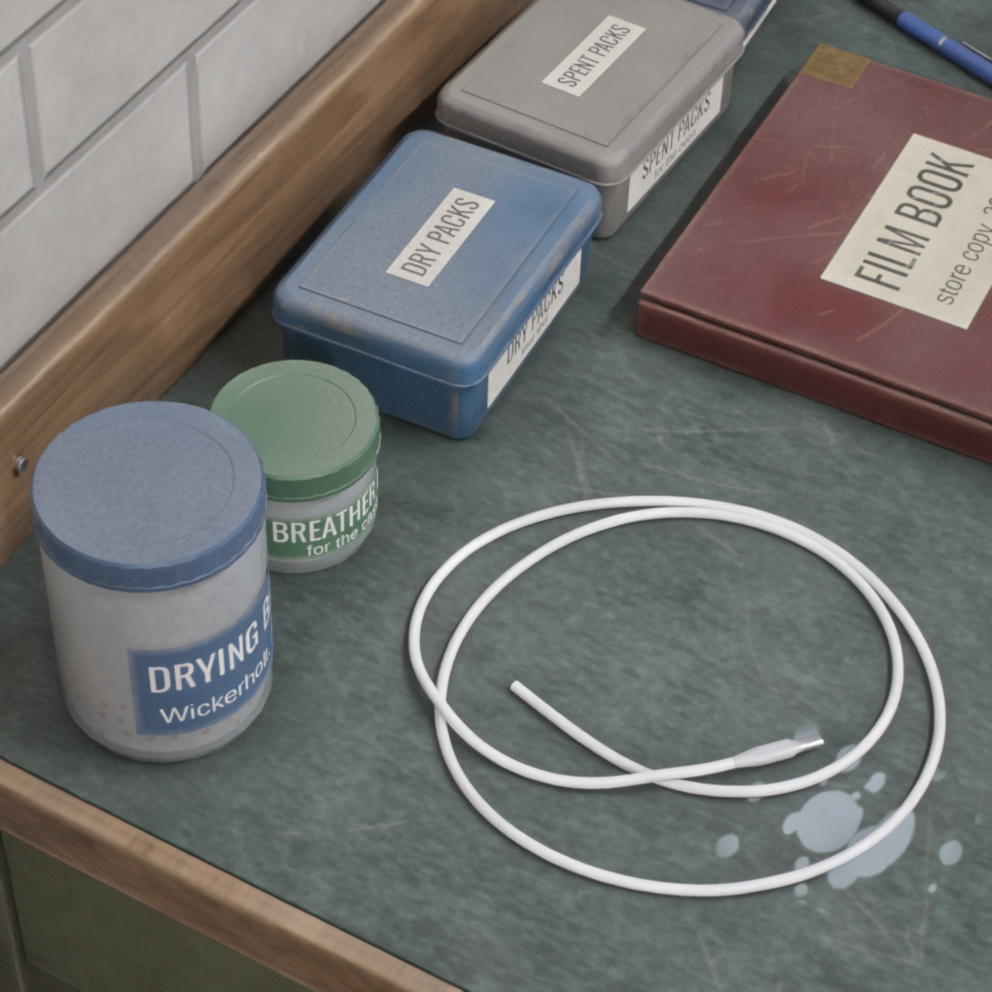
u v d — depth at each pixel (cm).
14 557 111.7
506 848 100.9
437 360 113.1
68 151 106.5
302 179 123.2
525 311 116.1
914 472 115.6
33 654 107.8
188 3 110.5
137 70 108.9
